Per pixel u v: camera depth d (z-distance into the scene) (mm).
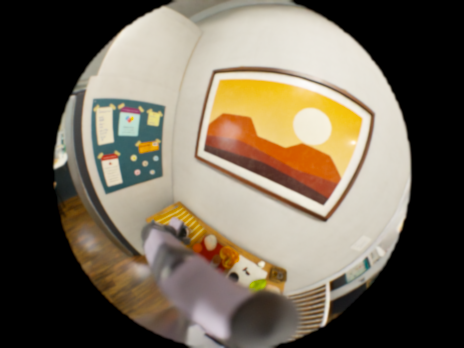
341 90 163
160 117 529
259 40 234
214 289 54
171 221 298
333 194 285
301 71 229
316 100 240
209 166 578
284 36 170
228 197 567
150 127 499
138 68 224
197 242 566
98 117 173
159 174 712
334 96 195
